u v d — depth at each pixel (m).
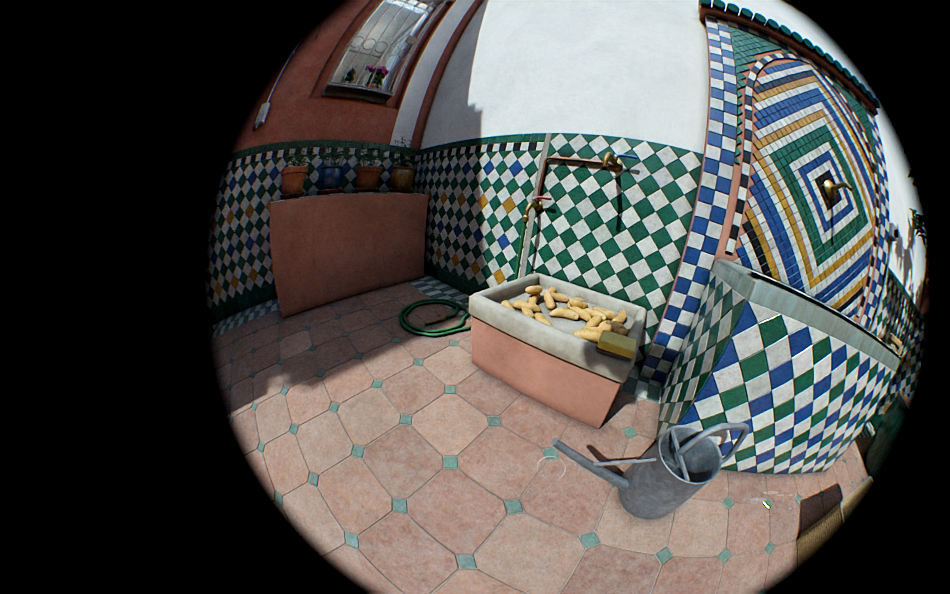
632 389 0.844
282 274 0.458
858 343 0.208
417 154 1.339
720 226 0.677
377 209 0.960
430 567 0.112
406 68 0.824
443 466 0.388
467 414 0.576
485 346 0.739
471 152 1.125
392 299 1.071
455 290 1.394
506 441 0.524
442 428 0.497
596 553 0.239
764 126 0.476
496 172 1.085
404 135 1.152
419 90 1.028
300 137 0.389
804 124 0.361
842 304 0.447
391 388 0.549
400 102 0.959
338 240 0.776
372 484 0.238
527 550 0.233
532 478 0.429
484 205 1.163
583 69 0.762
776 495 0.265
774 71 0.321
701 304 0.727
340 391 0.424
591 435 0.602
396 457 0.347
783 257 0.582
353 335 0.683
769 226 0.587
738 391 0.404
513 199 1.079
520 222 1.092
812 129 0.345
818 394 0.288
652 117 0.727
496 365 0.740
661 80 0.648
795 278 0.569
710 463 0.340
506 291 0.847
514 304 0.786
